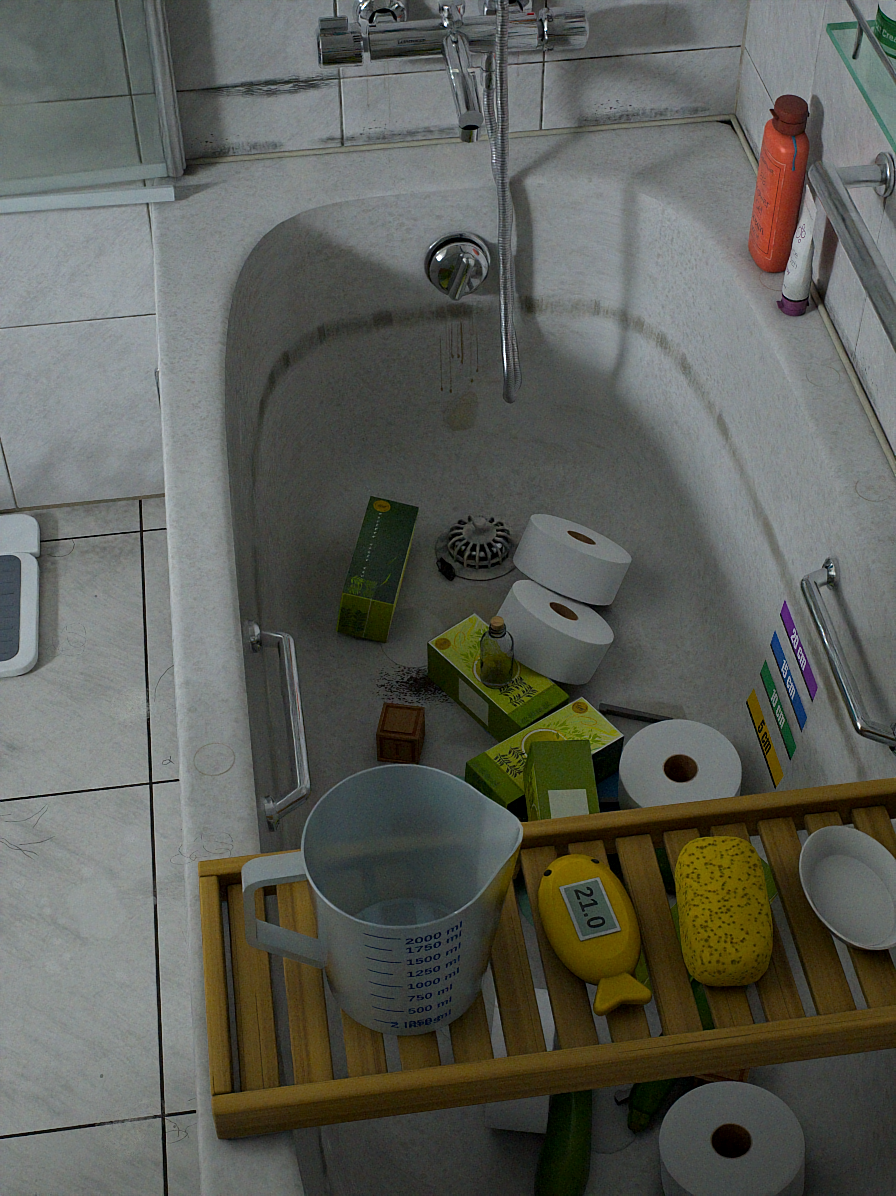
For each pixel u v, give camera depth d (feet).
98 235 7.514
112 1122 6.401
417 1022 4.413
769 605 6.703
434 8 6.982
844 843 4.810
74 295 7.716
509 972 4.598
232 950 4.648
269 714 6.099
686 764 6.694
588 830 4.849
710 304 7.014
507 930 4.685
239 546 5.982
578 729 6.771
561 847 4.888
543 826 4.848
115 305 7.785
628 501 7.840
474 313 7.597
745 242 6.917
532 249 7.433
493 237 7.374
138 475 8.514
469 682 6.964
